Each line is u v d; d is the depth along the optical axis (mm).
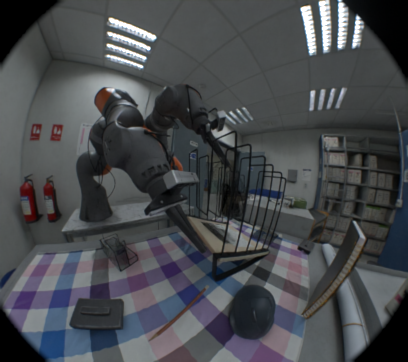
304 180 1840
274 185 2440
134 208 774
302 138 1790
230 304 144
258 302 103
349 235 83
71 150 692
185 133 1543
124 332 59
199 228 334
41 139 395
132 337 56
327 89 554
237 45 535
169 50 638
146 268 226
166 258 282
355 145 825
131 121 260
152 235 399
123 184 1199
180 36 475
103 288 124
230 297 162
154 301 138
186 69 945
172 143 1451
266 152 2573
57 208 565
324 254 208
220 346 60
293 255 272
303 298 109
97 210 462
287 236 413
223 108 1835
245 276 222
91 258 187
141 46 534
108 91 236
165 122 416
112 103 239
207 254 322
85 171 402
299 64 483
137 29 322
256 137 2765
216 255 199
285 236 416
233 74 962
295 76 661
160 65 844
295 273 192
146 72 925
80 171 383
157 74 995
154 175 200
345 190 960
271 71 745
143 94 1121
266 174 2609
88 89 622
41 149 419
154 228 1570
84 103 655
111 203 1109
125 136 172
